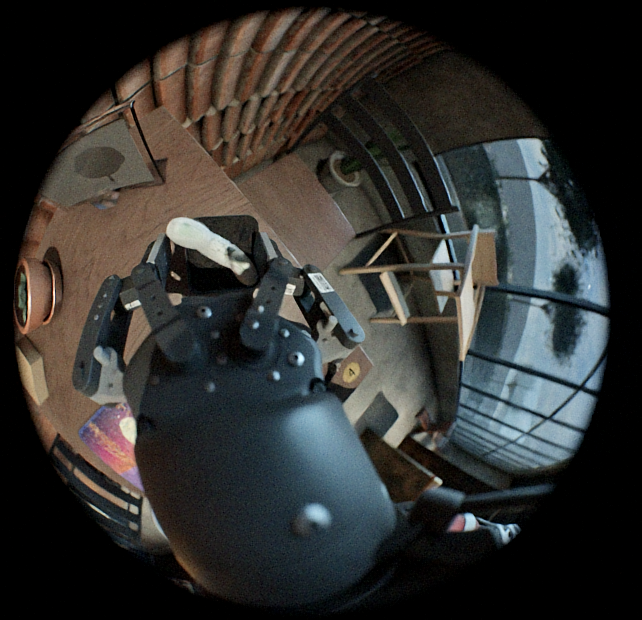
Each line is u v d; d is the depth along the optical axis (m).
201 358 0.051
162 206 0.128
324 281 0.104
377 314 1.385
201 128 0.272
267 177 0.427
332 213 0.550
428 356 2.094
